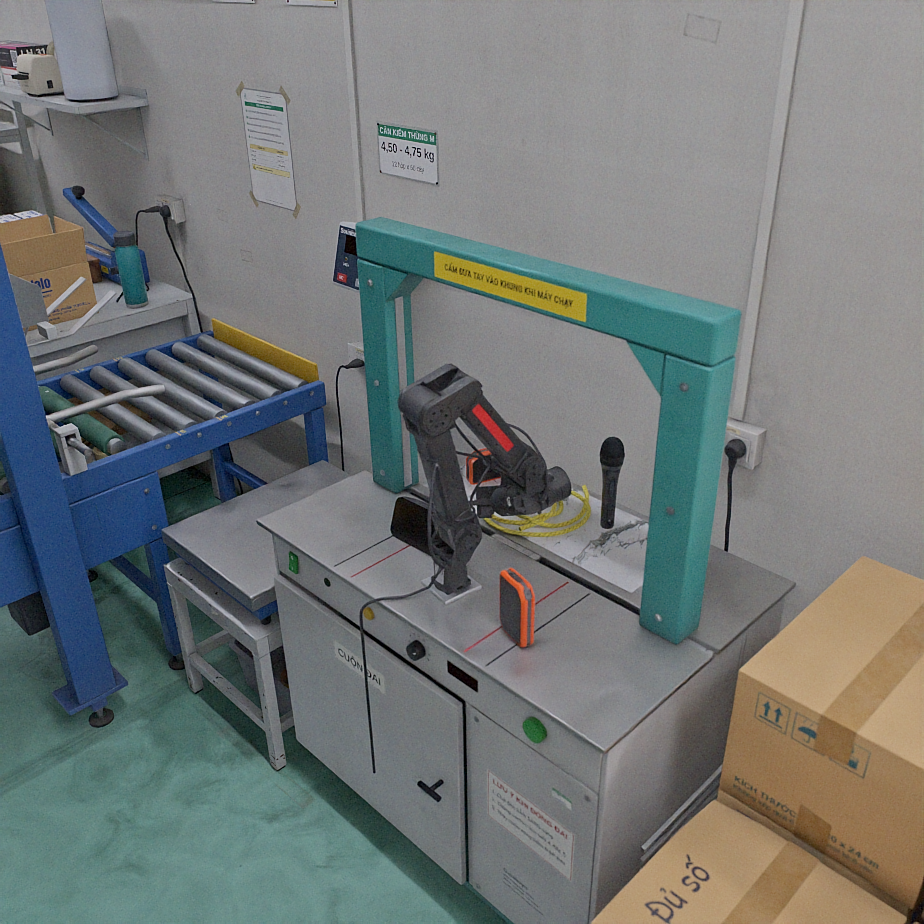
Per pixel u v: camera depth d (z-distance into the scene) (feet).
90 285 9.412
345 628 5.885
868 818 4.066
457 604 5.366
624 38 5.347
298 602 6.239
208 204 9.345
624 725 4.510
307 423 8.756
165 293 10.109
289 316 9.002
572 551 5.820
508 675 4.832
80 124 10.772
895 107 4.443
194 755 7.619
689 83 5.158
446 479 5.036
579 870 5.029
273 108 7.986
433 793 5.575
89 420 7.944
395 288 5.662
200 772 7.459
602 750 4.380
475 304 7.047
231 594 6.870
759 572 5.606
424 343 7.656
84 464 7.187
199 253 9.837
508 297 4.982
